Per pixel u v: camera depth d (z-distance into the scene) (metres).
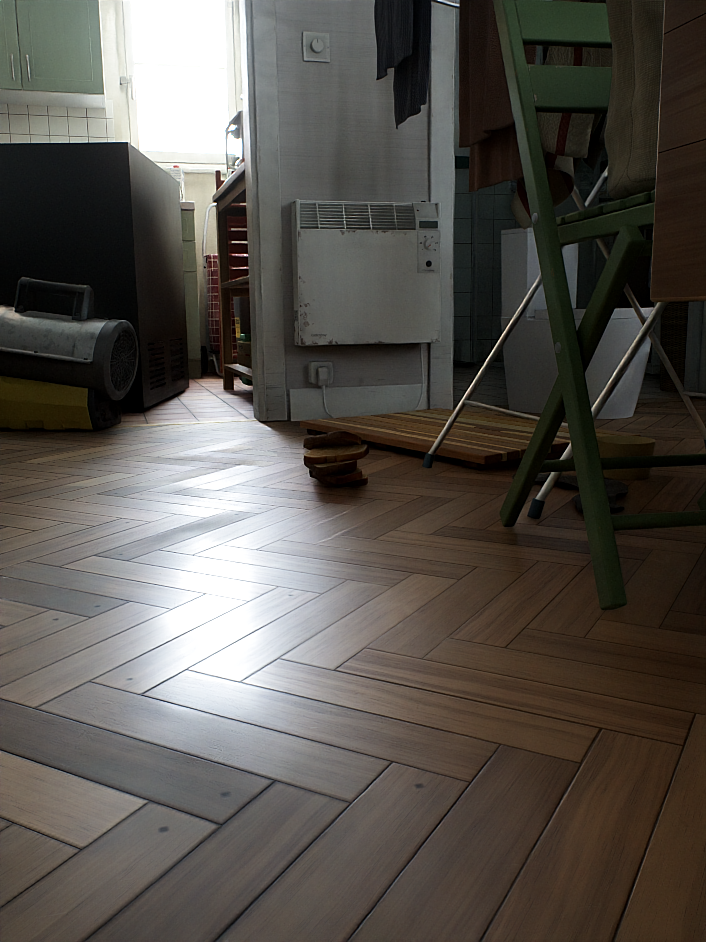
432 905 0.501
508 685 0.793
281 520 1.437
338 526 1.391
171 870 0.536
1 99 4.498
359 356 2.800
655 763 0.654
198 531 1.371
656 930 0.479
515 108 1.170
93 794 0.622
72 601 1.043
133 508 1.540
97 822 0.588
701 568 1.142
